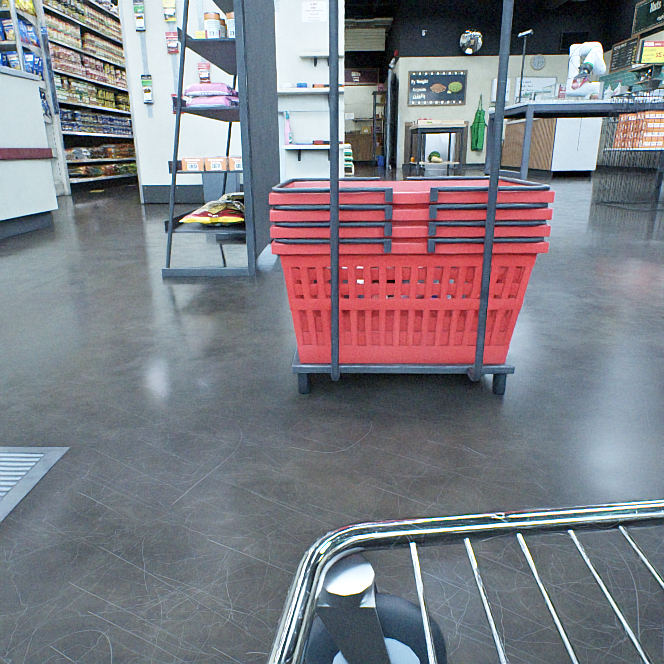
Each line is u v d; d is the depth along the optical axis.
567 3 11.647
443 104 12.332
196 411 0.954
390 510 0.686
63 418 0.934
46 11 5.691
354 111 17.587
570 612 0.533
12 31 5.083
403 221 0.891
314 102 4.568
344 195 0.869
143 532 0.652
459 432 0.873
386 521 0.425
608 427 0.884
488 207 0.835
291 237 0.893
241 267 1.981
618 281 1.841
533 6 11.686
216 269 1.973
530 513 0.431
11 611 0.541
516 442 0.842
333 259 0.865
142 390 1.040
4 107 2.878
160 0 4.299
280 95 4.560
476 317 0.961
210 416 0.935
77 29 6.219
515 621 0.524
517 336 1.315
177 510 0.691
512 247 0.886
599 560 0.600
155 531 0.653
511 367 0.977
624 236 2.764
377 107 17.526
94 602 0.551
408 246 0.891
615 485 0.732
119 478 0.760
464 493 0.719
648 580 0.571
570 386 1.037
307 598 0.354
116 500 0.712
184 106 1.948
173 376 1.103
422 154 12.422
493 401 0.979
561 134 8.112
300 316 0.968
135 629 0.519
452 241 0.876
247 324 1.429
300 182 1.162
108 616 0.534
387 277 0.934
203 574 0.586
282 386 1.051
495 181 0.820
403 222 0.892
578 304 1.577
